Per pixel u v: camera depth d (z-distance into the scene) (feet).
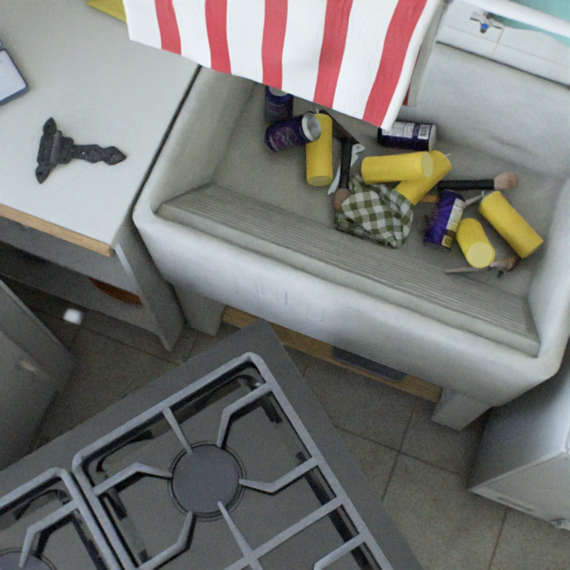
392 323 4.909
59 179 5.123
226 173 6.167
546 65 5.283
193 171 5.626
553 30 2.677
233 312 7.674
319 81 3.439
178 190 5.451
